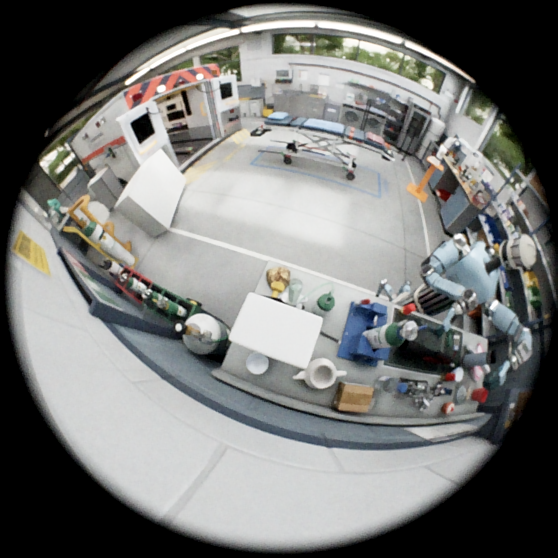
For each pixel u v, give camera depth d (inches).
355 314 29.12
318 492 4.54
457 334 26.57
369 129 128.60
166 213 76.94
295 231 80.49
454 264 26.77
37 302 4.61
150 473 2.55
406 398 22.51
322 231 80.70
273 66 96.85
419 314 29.10
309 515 2.59
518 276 29.70
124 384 8.07
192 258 74.84
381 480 5.11
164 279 70.58
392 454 9.02
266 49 73.78
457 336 26.34
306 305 30.26
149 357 16.53
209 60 190.09
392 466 6.77
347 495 4.06
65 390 2.73
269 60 88.93
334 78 97.22
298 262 73.87
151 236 81.16
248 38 57.57
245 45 67.69
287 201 88.88
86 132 44.99
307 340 9.33
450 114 65.72
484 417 12.74
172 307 35.38
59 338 5.23
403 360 25.65
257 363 25.98
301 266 73.12
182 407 10.39
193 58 77.20
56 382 2.47
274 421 15.09
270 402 21.62
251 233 80.03
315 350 27.16
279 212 85.46
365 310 29.38
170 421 7.59
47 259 11.98
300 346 9.20
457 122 60.49
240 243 77.78
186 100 90.95
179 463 4.24
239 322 9.71
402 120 109.56
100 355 8.82
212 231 80.91
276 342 9.29
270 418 15.82
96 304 14.65
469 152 58.82
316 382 24.76
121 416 4.88
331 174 101.03
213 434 8.66
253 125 144.71
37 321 3.59
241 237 79.14
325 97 116.74
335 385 24.68
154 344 22.77
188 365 22.65
